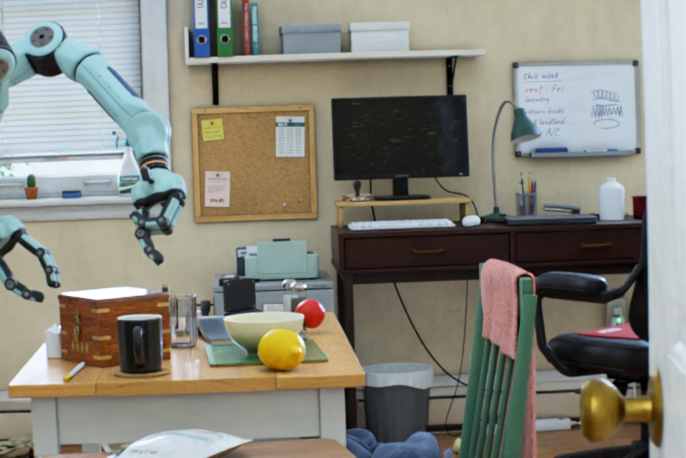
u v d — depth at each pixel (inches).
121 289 126.32
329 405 115.61
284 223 246.27
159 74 243.19
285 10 244.28
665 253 52.05
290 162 245.25
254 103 244.91
